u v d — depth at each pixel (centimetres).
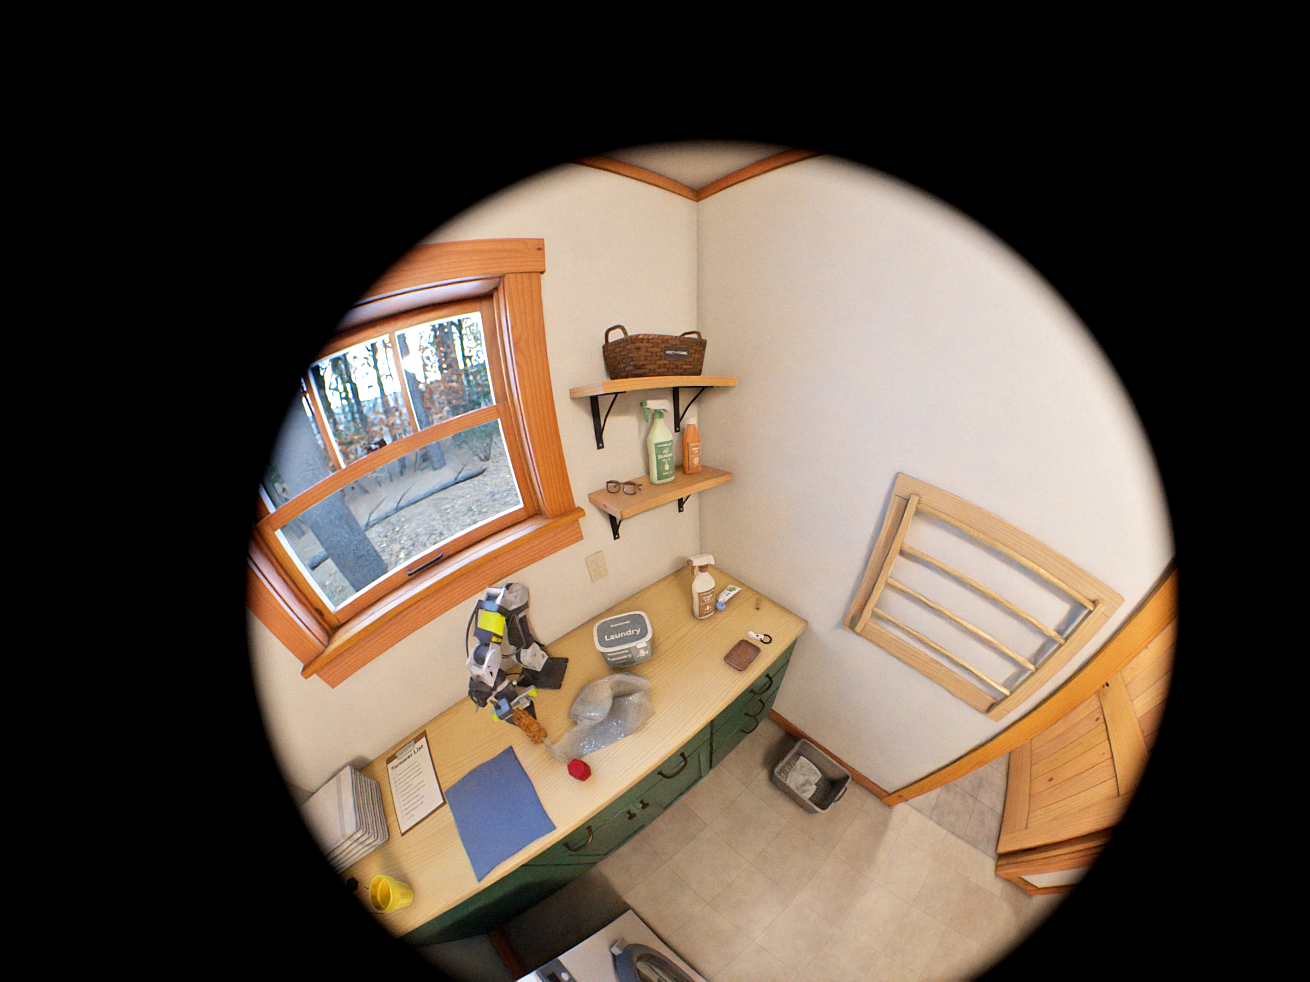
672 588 124.8
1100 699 65.7
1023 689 50.3
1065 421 24.3
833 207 25.5
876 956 59.4
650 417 84.7
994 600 54.2
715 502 115.7
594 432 74.5
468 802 52.8
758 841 116.1
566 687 86.6
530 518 79.3
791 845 113.3
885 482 64.4
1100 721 60.6
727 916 86.2
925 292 29.8
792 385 67.0
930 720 85.0
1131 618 23.4
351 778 35.9
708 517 123.5
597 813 64.5
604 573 105.0
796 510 90.2
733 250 47.3
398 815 42.0
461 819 48.4
